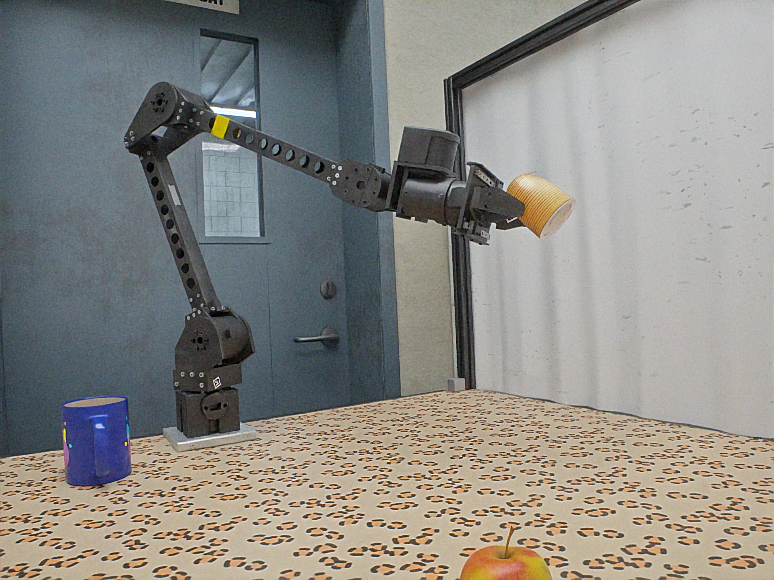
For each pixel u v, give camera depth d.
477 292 1.275
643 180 0.916
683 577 0.415
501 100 1.186
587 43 1.001
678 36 0.853
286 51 1.708
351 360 1.759
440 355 1.701
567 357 1.058
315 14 1.762
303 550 0.498
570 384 1.055
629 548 0.469
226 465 0.767
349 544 0.507
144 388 1.472
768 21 0.739
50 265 1.369
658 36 0.885
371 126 1.606
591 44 0.996
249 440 0.898
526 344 1.151
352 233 1.726
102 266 1.430
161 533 0.544
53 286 1.371
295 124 1.716
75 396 1.387
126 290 1.458
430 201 0.738
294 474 0.718
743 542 0.463
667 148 0.883
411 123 1.676
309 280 1.723
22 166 1.343
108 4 1.452
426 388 1.671
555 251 1.073
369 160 1.622
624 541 0.483
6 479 0.725
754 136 0.765
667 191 0.886
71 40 1.405
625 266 0.953
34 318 1.347
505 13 1.889
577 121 1.022
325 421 1.016
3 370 1.285
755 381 0.771
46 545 0.519
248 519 0.574
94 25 1.434
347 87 1.725
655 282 0.906
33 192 1.354
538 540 0.496
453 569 0.452
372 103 1.600
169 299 1.513
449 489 0.639
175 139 0.994
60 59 1.391
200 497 0.644
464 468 0.712
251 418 1.616
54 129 1.381
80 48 1.416
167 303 1.510
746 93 0.770
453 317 1.696
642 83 0.912
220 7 1.605
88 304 1.410
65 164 1.392
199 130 0.933
